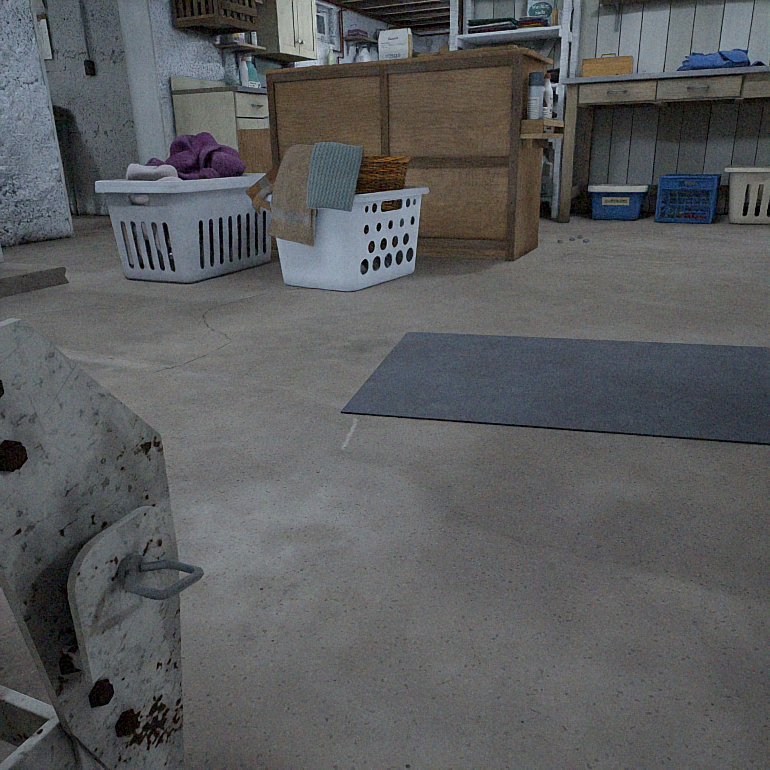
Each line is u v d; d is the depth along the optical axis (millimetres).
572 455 1116
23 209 3915
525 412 1270
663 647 688
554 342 1713
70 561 413
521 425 1232
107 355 1732
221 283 2641
